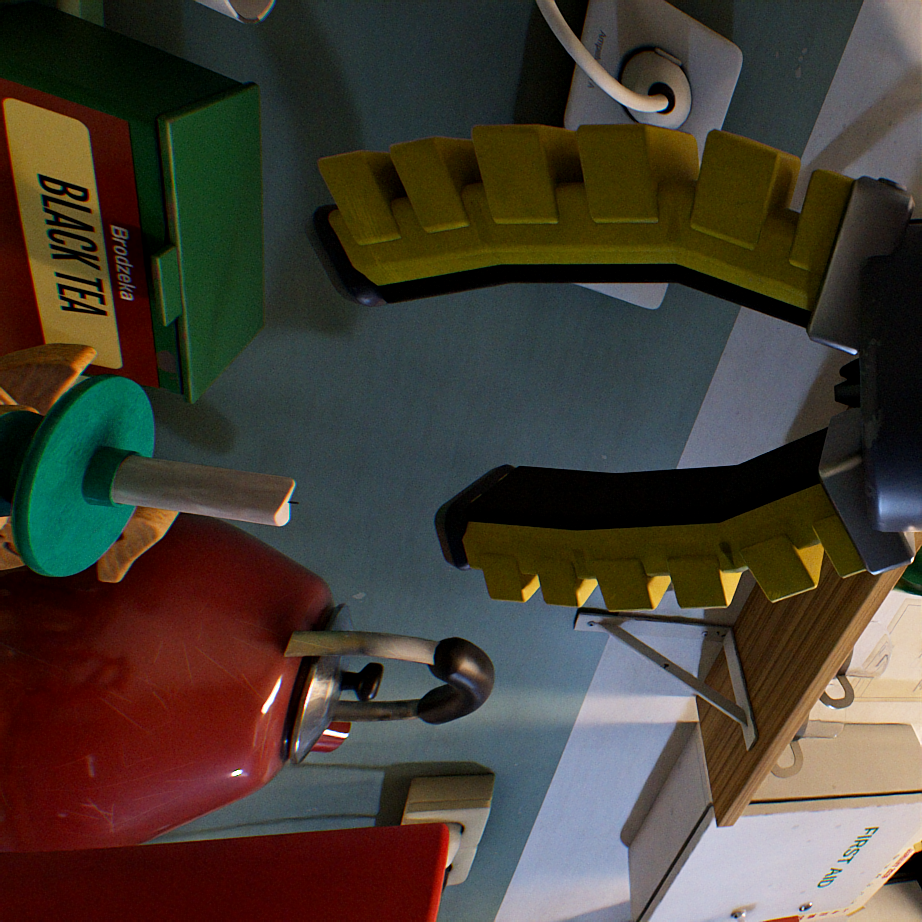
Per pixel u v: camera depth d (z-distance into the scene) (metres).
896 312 0.078
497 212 0.084
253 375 0.425
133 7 0.317
